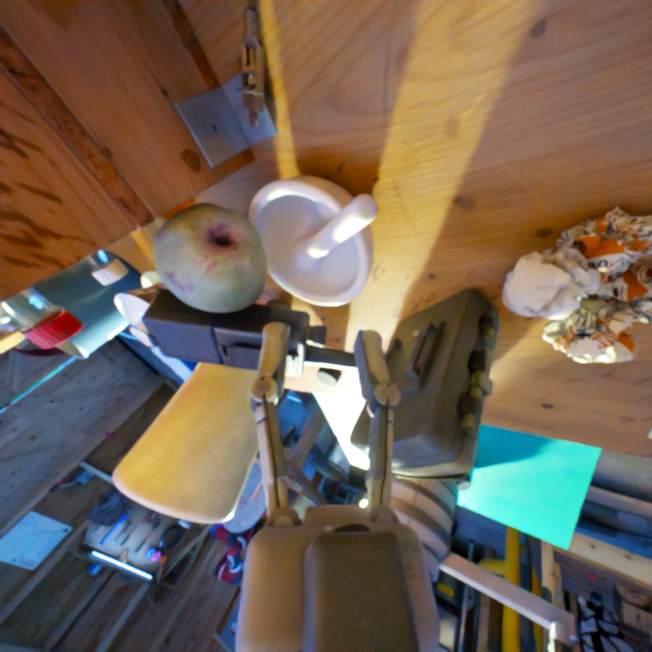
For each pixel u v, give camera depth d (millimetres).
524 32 148
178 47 200
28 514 3339
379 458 125
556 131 163
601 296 179
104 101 170
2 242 141
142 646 4258
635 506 1582
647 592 1395
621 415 263
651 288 174
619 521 1718
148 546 4129
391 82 178
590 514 1790
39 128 151
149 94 186
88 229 163
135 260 448
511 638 1936
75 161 160
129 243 423
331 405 807
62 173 156
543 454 558
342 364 279
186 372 569
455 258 229
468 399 177
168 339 256
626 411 259
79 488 3627
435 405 170
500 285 229
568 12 141
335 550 78
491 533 2885
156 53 190
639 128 153
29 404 3286
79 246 160
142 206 182
